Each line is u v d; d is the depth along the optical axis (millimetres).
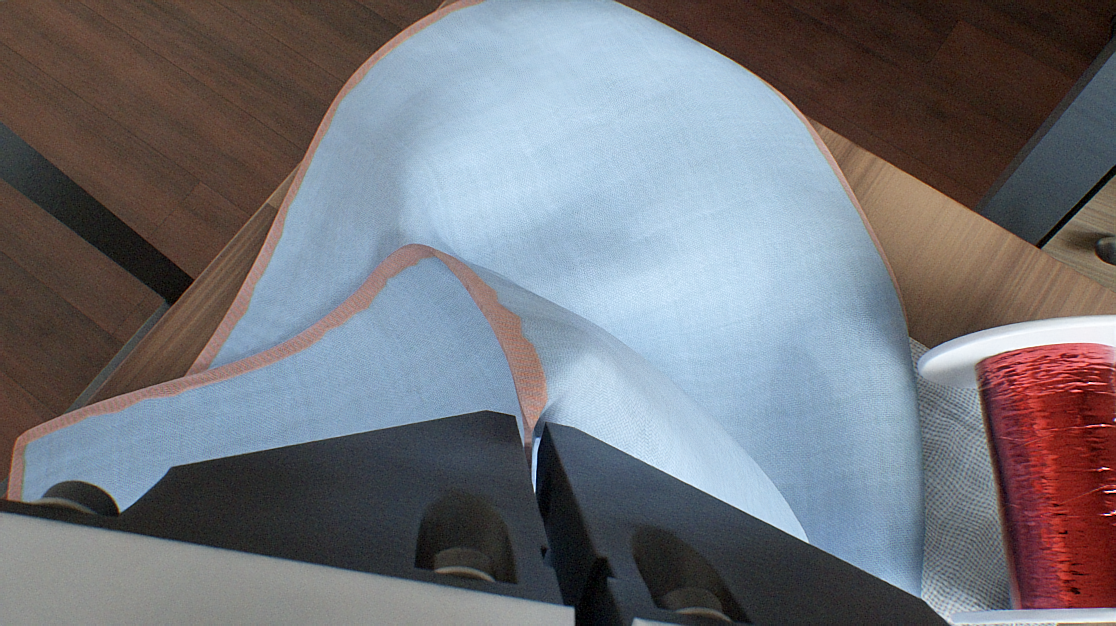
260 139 1111
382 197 211
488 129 223
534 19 237
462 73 229
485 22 238
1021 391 194
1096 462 184
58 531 58
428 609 60
